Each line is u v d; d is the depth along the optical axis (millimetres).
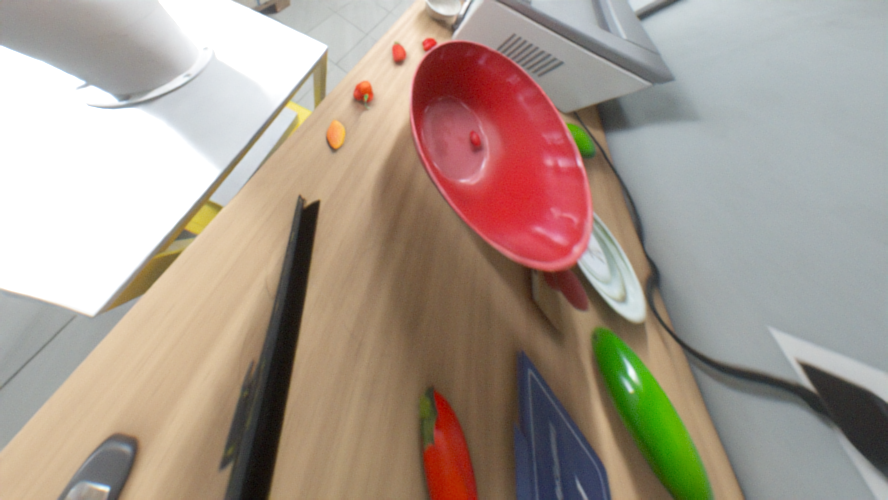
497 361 306
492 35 548
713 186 405
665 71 417
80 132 340
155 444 246
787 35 446
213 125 364
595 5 612
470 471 261
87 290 274
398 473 261
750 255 362
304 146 374
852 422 286
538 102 415
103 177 317
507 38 530
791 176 368
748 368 328
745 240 369
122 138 341
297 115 782
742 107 427
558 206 323
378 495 255
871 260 321
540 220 318
